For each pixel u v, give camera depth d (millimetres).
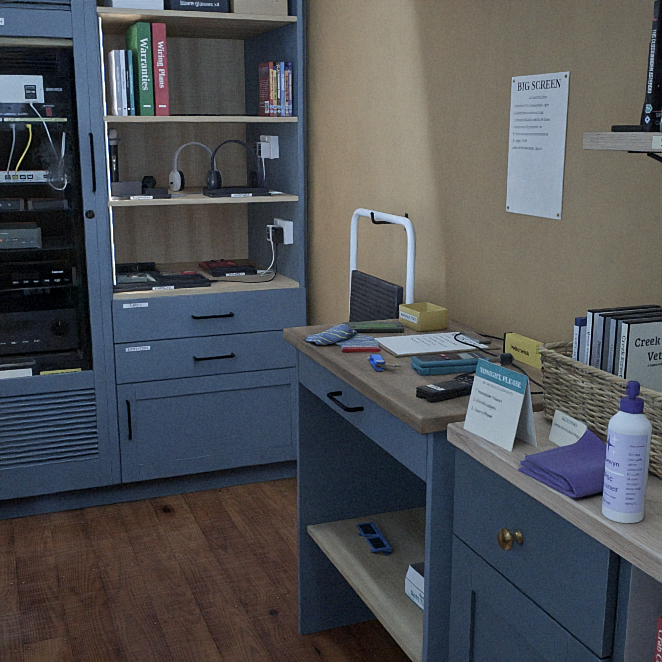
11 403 2987
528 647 1354
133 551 2867
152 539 2951
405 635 1820
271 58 3375
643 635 1163
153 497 3288
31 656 2295
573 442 1354
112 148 3052
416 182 2451
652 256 1598
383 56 2582
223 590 2625
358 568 2099
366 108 2726
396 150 2553
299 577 2358
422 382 1735
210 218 3808
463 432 1449
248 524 3063
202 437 3257
